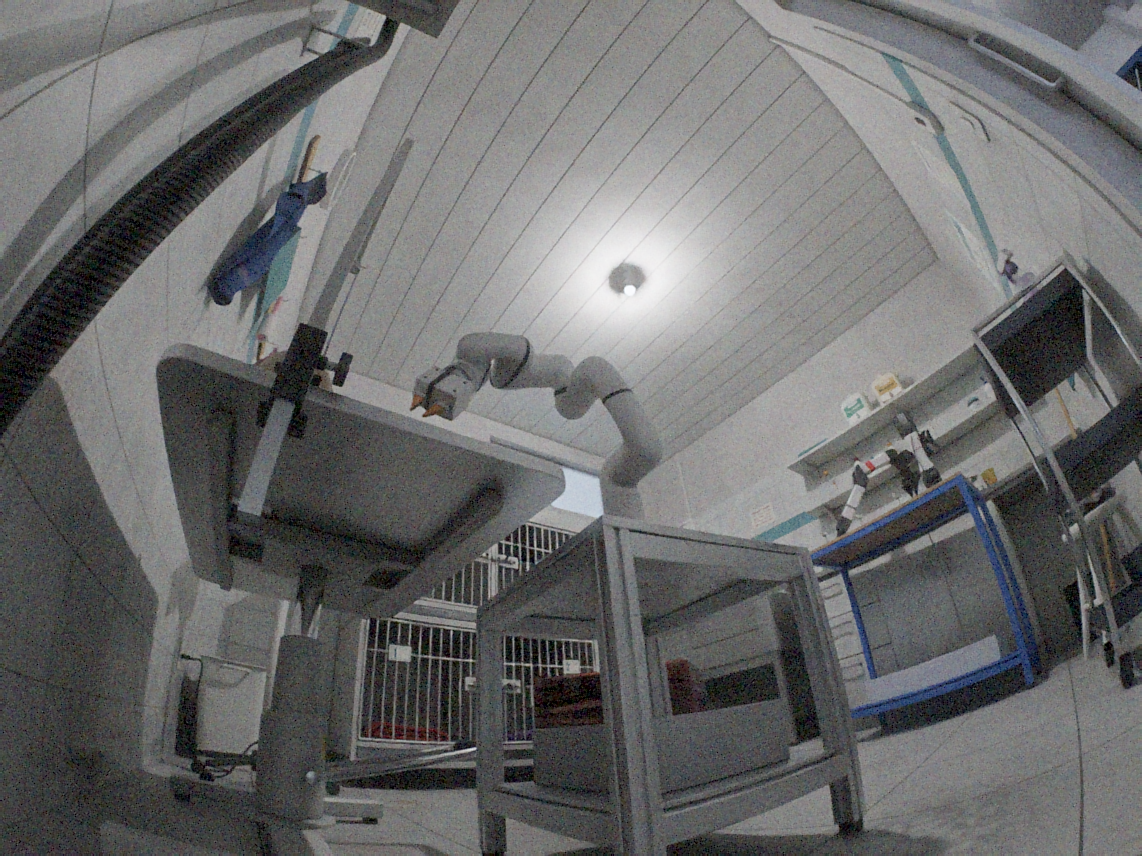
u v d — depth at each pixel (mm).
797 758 558
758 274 2729
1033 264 918
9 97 99
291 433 511
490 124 1950
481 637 857
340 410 536
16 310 222
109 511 564
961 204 1234
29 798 188
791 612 2529
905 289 2757
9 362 134
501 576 3040
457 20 1530
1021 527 1767
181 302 666
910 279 2713
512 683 2038
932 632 1679
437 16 617
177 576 1184
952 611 1631
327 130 1196
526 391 3545
